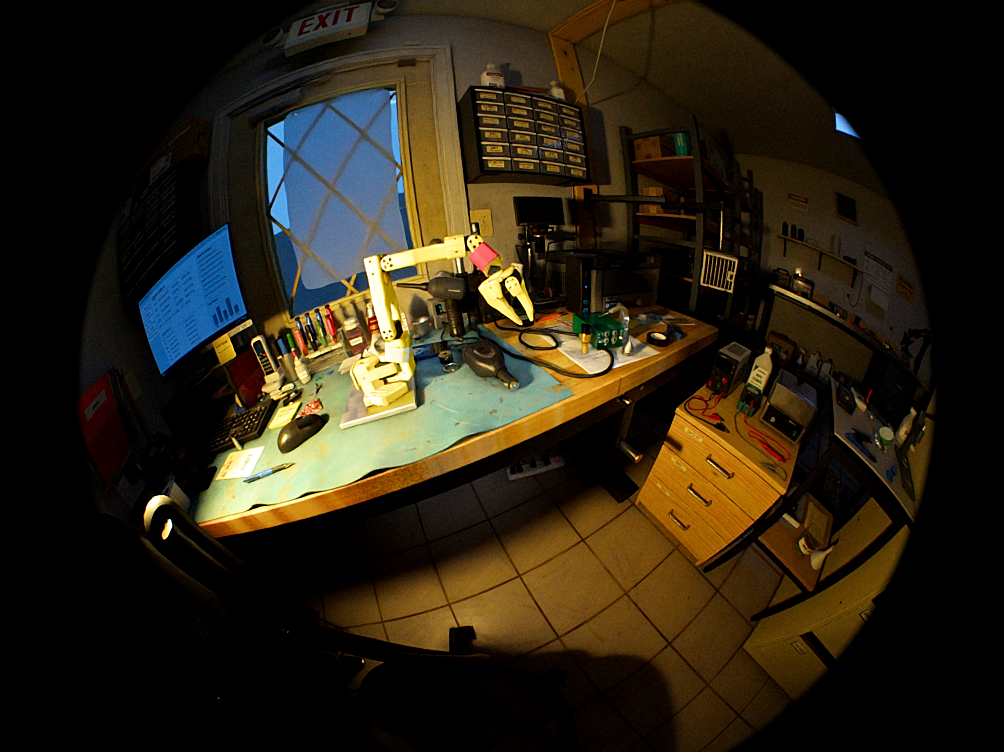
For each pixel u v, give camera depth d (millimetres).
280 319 701
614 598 645
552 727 125
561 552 854
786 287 1289
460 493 1152
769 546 351
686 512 676
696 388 1506
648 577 680
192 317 284
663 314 733
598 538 878
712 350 1765
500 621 632
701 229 782
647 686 295
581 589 706
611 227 1140
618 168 959
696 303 992
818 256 837
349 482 285
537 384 445
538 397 413
